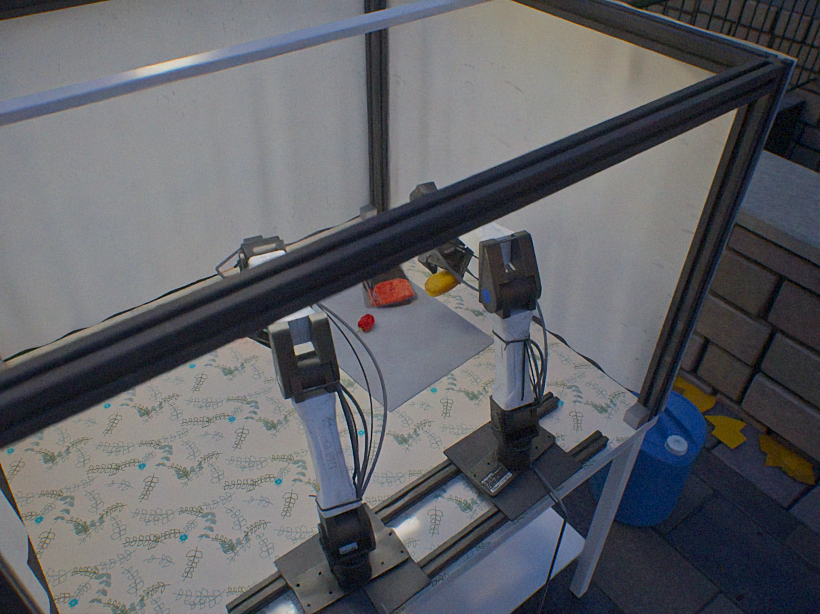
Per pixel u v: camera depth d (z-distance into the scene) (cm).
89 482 135.3
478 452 137.0
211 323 56.4
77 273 160.1
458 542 123.2
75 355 52.8
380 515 126.7
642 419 144.6
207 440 143.3
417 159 188.1
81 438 143.5
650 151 125.6
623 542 215.9
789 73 100.1
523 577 182.6
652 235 132.4
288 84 169.7
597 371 159.3
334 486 107.7
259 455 140.5
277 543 125.5
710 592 203.7
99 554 123.7
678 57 108.8
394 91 181.9
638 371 150.9
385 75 180.6
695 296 124.8
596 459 140.3
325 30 102.5
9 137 136.6
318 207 197.6
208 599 117.5
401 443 143.1
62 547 124.6
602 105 130.8
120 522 128.6
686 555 212.7
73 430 145.1
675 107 86.6
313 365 105.0
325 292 62.9
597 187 139.0
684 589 204.3
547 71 137.3
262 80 165.4
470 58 155.2
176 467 138.1
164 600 117.3
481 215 71.9
